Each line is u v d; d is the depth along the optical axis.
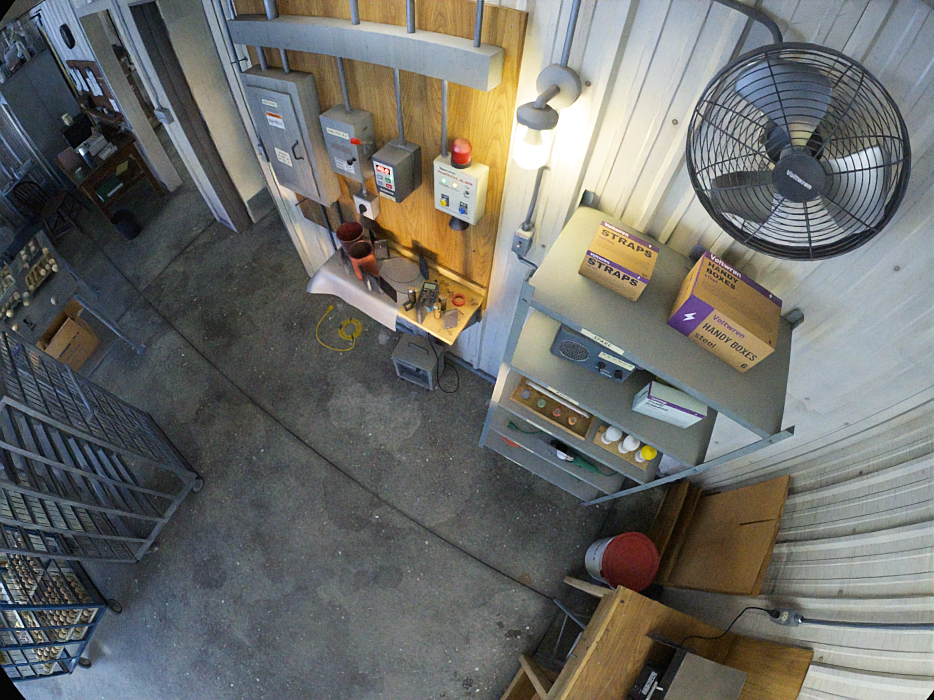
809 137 0.434
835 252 0.540
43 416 0.884
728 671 0.813
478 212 1.245
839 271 0.742
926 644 0.388
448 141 1.125
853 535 0.862
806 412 1.138
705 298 0.772
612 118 0.835
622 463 1.437
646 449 1.355
